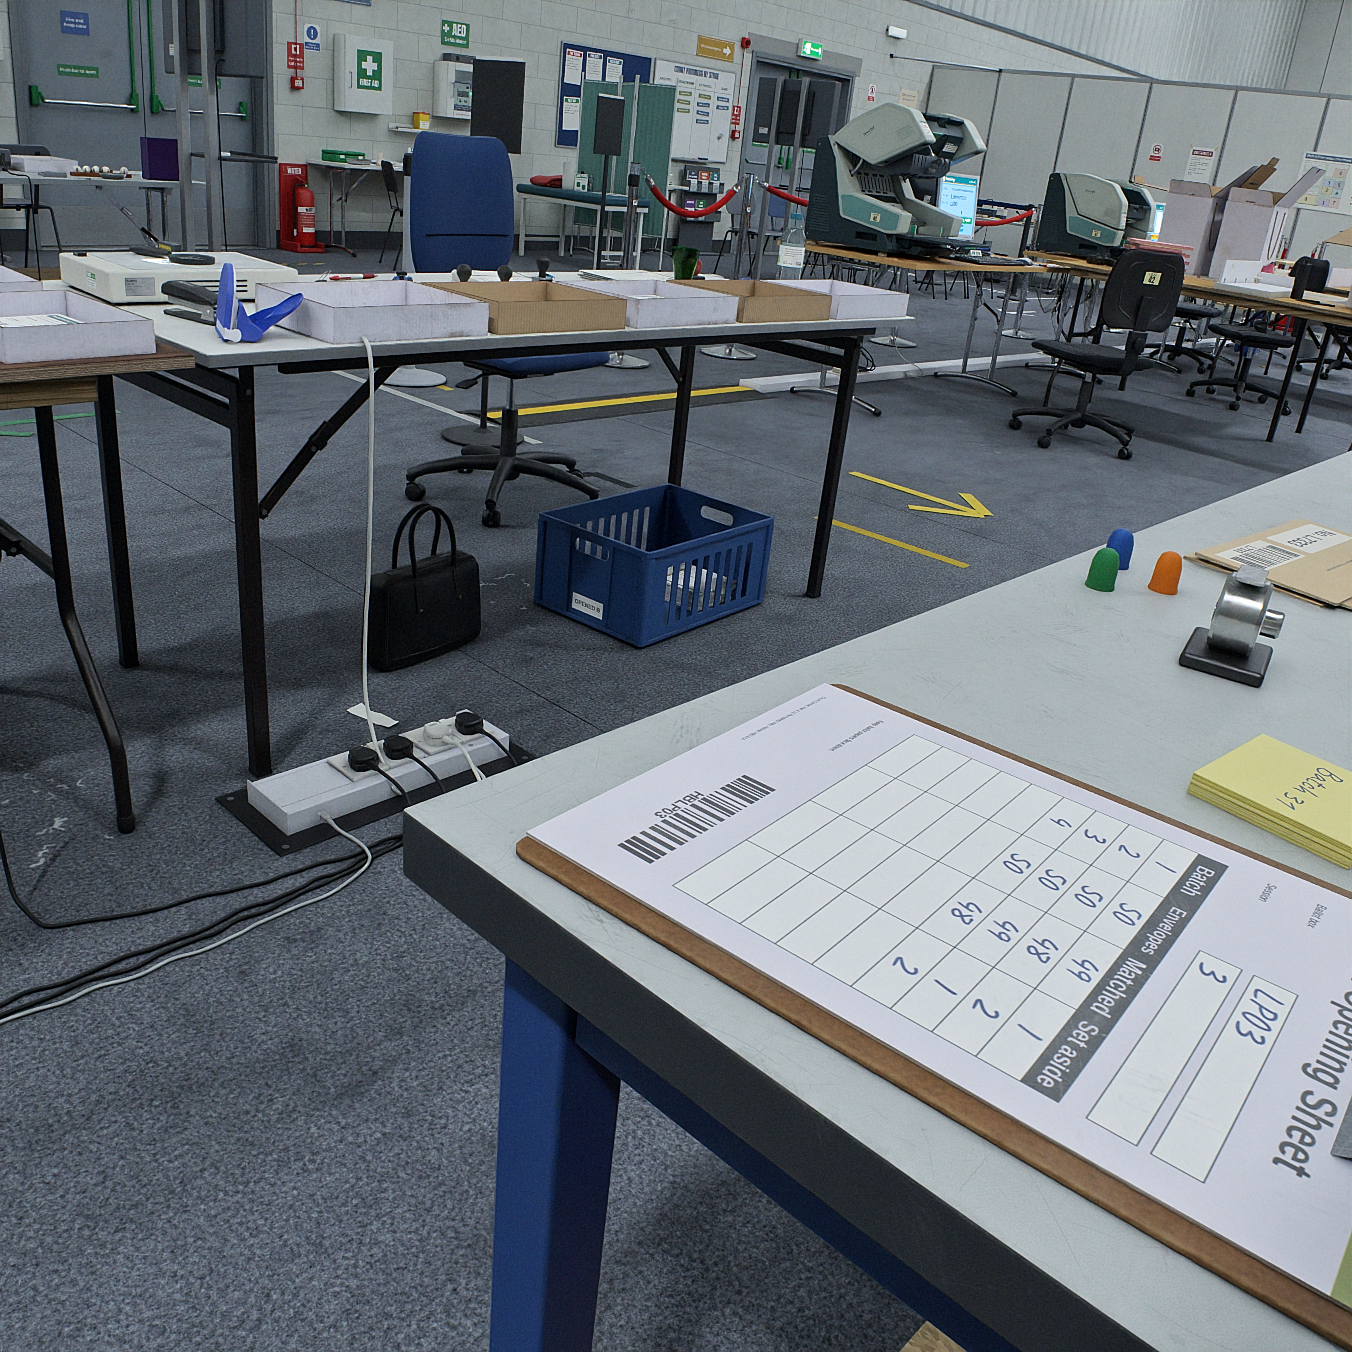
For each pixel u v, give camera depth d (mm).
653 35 11531
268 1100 1374
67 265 1996
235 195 9257
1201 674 668
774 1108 343
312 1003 1534
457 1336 1125
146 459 3704
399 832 1925
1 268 1908
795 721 547
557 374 5660
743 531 2871
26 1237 1164
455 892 439
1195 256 6307
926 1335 982
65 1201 1210
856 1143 322
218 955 1599
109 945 1591
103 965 1544
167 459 3726
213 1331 1098
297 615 2692
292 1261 1180
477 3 10001
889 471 4554
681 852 436
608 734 526
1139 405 6715
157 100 8508
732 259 12780
